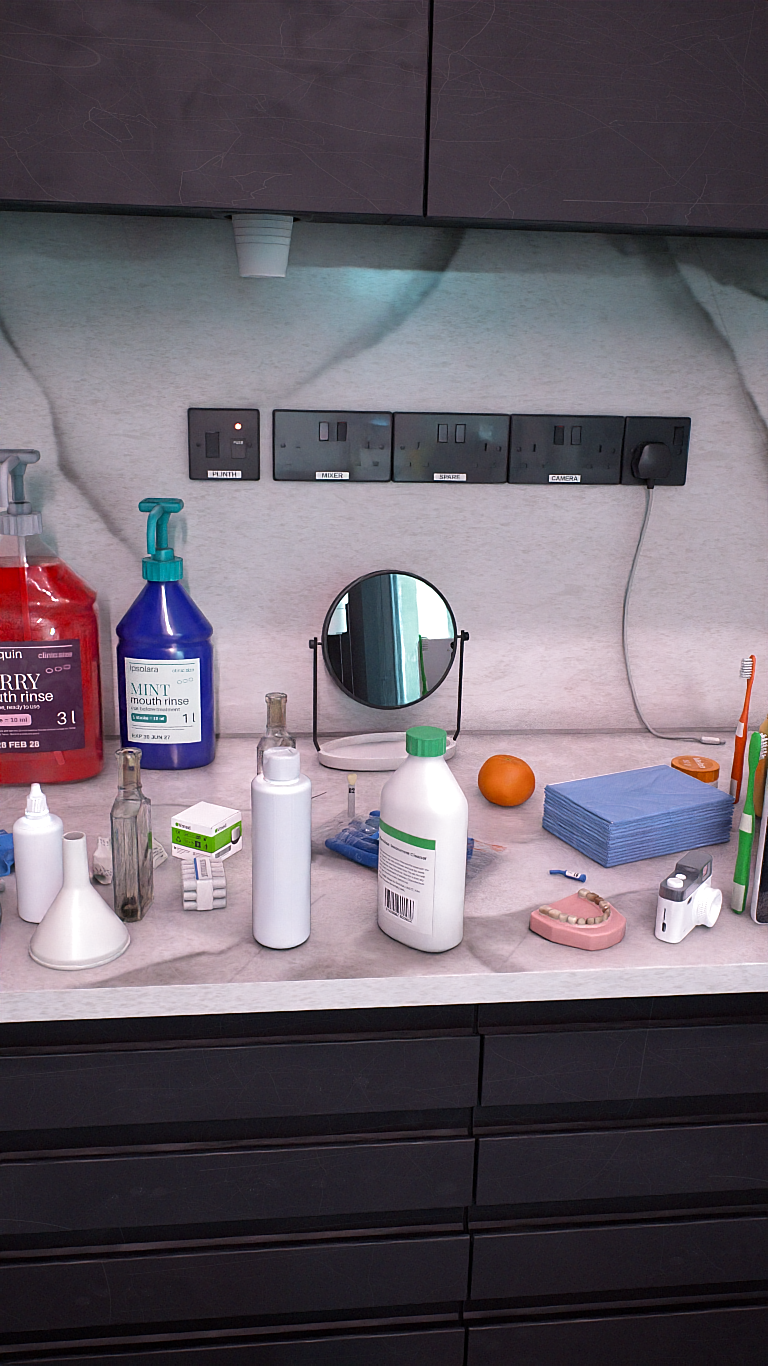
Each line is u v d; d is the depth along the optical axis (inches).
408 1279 41.46
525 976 37.65
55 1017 36.16
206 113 38.82
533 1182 40.90
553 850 46.84
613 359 56.26
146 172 39.11
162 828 48.01
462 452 56.33
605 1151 40.88
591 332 55.78
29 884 39.43
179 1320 42.37
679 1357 43.90
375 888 43.16
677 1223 42.17
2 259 51.97
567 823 47.35
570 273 54.91
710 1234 42.43
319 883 43.45
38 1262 39.64
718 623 60.66
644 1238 42.14
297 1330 42.92
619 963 38.28
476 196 40.51
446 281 54.38
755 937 40.23
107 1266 39.87
